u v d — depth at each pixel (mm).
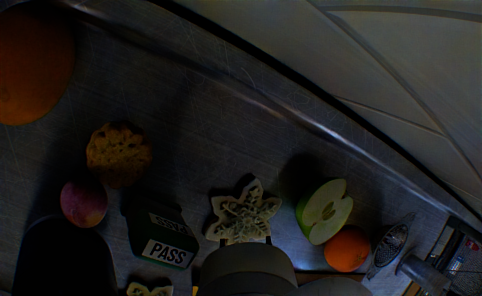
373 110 183
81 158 241
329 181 329
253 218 330
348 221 422
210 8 133
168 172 283
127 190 270
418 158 270
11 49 123
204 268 236
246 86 180
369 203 430
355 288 138
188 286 339
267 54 183
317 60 140
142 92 247
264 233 344
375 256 463
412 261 541
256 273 194
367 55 97
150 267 309
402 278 591
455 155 160
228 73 171
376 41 82
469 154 136
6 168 209
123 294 303
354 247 372
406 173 279
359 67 116
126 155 246
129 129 242
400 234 465
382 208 451
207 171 300
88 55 216
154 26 144
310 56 139
